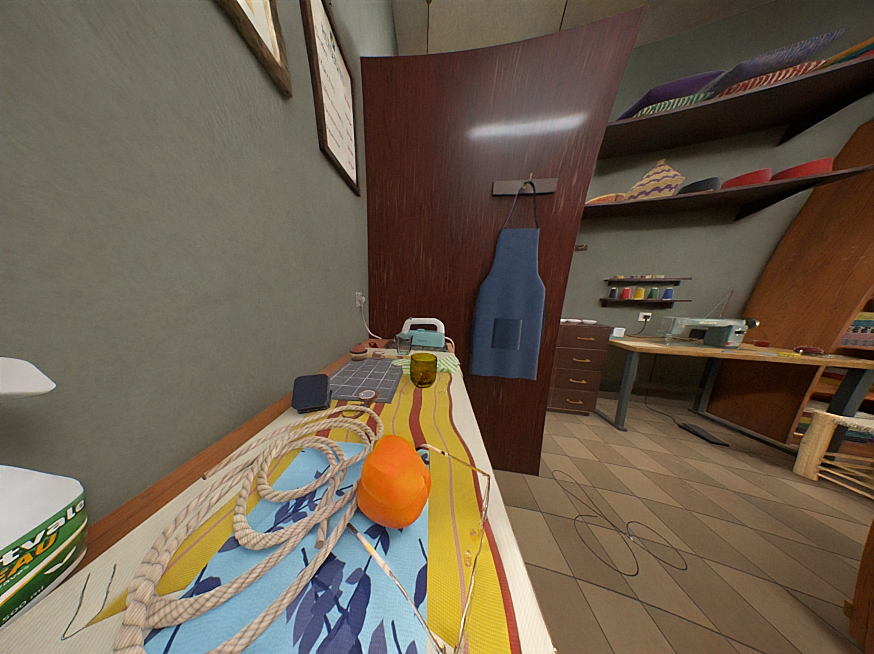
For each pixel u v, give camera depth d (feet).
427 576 0.650
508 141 3.193
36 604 0.705
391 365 2.257
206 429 1.226
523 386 3.878
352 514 0.774
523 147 3.191
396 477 0.692
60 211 0.825
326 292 2.347
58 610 0.682
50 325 0.809
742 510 4.220
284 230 1.685
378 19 4.047
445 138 3.253
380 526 0.754
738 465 5.230
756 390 6.513
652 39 5.821
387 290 3.769
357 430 1.183
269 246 1.546
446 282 3.648
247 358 1.415
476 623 0.588
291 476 0.935
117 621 0.642
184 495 0.898
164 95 1.071
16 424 0.791
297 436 1.127
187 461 1.168
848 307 5.662
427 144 3.287
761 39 5.816
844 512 4.619
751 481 4.866
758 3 5.711
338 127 2.479
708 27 5.810
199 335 1.148
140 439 1.004
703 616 2.906
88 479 0.915
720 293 6.676
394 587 0.628
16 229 0.772
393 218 3.528
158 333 1.010
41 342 0.801
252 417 1.492
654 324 6.947
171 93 1.094
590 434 5.550
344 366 2.184
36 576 0.733
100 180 0.892
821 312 5.867
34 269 0.789
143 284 0.965
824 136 6.032
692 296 6.732
